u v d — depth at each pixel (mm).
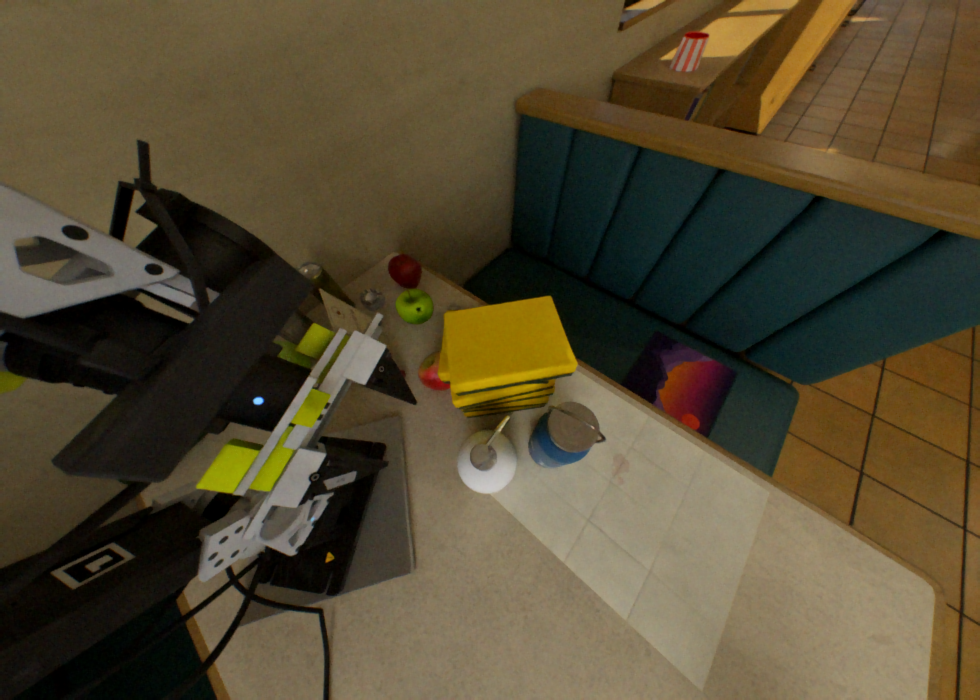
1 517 424
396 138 555
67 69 273
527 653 329
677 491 405
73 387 403
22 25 247
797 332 674
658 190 655
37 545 481
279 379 189
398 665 330
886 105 2452
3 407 364
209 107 353
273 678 330
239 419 181
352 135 493
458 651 334
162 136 338
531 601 353
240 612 207
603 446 442
